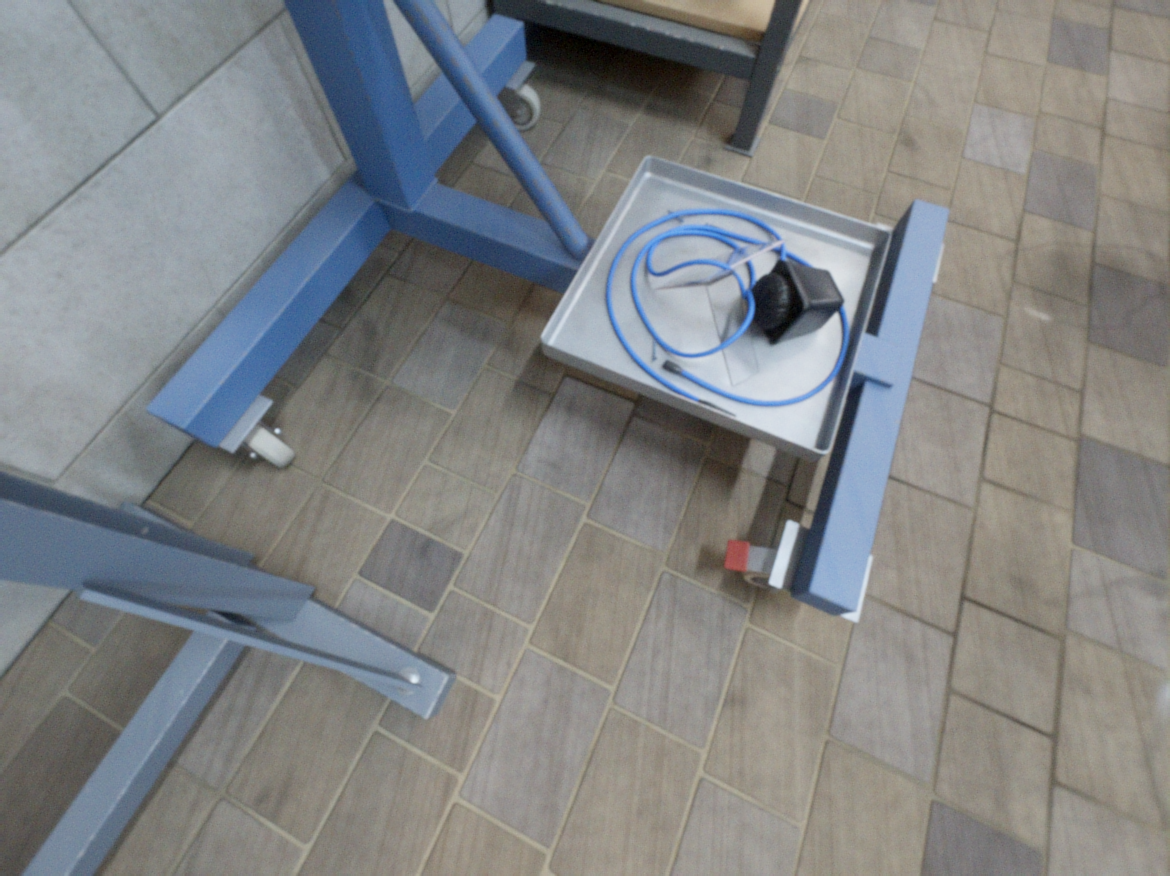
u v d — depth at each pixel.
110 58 0.498
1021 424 0.758
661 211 0.698
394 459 0.743
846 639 0.644
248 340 0.624
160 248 0.609
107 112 0.512
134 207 0.567
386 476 0.732
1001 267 0.875
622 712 0.613
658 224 0.689
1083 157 0.981
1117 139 0.999
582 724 0.607
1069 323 0.828
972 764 0.588
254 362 0.634
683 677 0.626
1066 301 0.846
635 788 0.581
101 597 0.340
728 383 0.591
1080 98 1.048
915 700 0.614
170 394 0.595
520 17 0.959
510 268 0.726
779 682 0.624
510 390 0.786
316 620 0.607
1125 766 0.586
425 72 0.903
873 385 0.605
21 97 0.453
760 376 0.595
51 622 0.658
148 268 0.605
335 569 0.680
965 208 0.929
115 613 0.660
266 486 0.727
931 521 0.701
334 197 0.718
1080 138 1.001
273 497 0.720
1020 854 0.555
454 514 0.709
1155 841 0.559
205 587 0.451
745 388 0.589
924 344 0.814
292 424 0.766
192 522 0.709
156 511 0.713
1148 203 0.933
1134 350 0.807
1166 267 0.873
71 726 0.609
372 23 0.530
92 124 0.505
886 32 1.140
